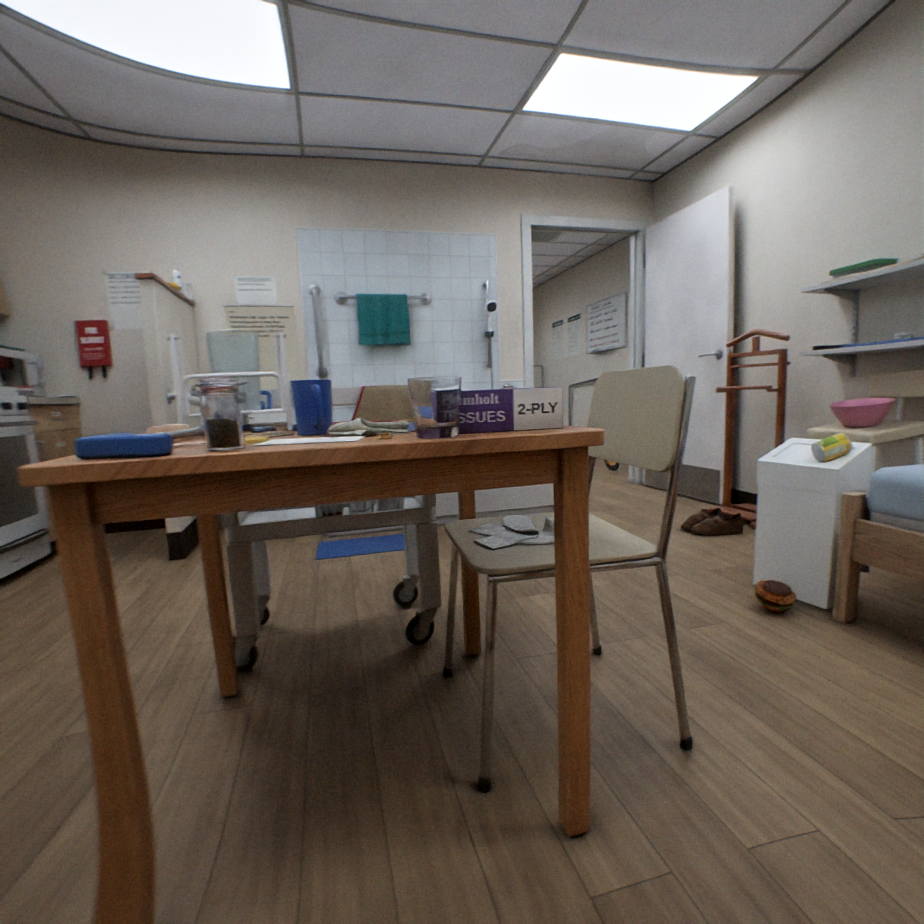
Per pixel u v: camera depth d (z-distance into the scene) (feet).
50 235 10.234
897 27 8.143
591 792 3.428
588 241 22.687
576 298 27.079
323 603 6.857
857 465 5.841
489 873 2.849
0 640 6.095
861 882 2.816
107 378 10.834
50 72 8.668
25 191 10.084
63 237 10.286
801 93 9.217
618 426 4.254
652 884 2.736
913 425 7.058
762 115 9.946
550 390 2.831
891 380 7.651
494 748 3.917
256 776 3.683
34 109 9.561
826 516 5.865
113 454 2.184
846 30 8.438
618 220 13.271
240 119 9.510
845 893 2.755
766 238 10.127
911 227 7.684
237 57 7.869
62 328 10.485
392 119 9.866
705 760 3.660
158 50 7.855
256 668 5.242
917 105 7.772
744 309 10.888
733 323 11.230
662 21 7.512
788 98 9.437
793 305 9.685
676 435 3.514
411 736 4.096
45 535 9.044
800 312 9.550
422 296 12.077
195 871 2.937
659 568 3.637
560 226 12.941
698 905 2.630
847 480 5.790
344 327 11.923
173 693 4.800
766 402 10.546
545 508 11.329
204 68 8.117
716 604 6.323
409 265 12.109
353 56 7.900
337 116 9.630
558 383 29.934
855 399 7.853
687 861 2.860
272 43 7.587
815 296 9.203
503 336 12.953
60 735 4.234
